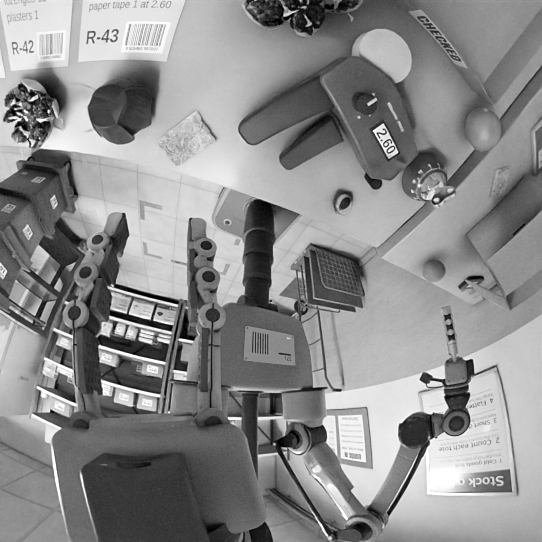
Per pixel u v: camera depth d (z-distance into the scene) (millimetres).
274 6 75
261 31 117
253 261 789
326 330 2036
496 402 448
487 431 412
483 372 589
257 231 883
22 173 597
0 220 414
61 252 1332
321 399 536
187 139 218
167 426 54
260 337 545
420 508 433
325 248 1703
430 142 207
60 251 1319
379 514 211
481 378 588
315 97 159
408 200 299
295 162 228
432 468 561
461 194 269
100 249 90
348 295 1576
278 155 250
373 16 86
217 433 58
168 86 159
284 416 532
